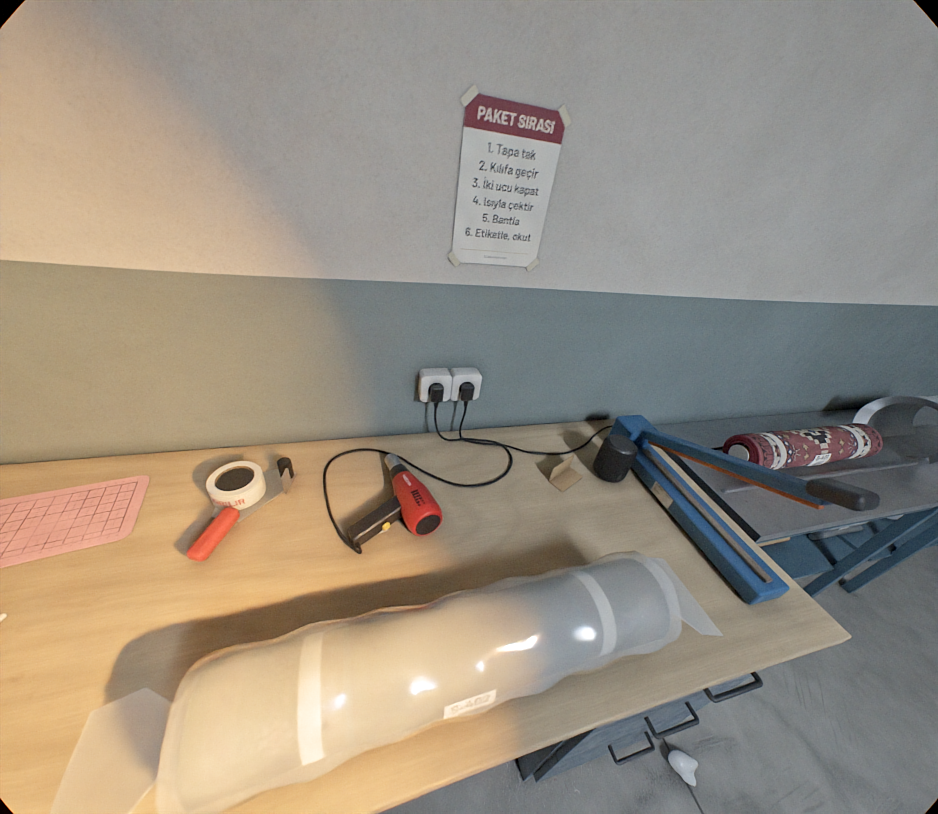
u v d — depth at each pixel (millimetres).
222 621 617
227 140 603
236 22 535
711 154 832
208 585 661
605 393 1214
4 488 773
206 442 923
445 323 906
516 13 607
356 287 797
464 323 921
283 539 753
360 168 671
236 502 776
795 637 728
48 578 643
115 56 526
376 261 776
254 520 780
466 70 630
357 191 691
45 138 555
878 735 1401
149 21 516
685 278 1021
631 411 1307
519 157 727
